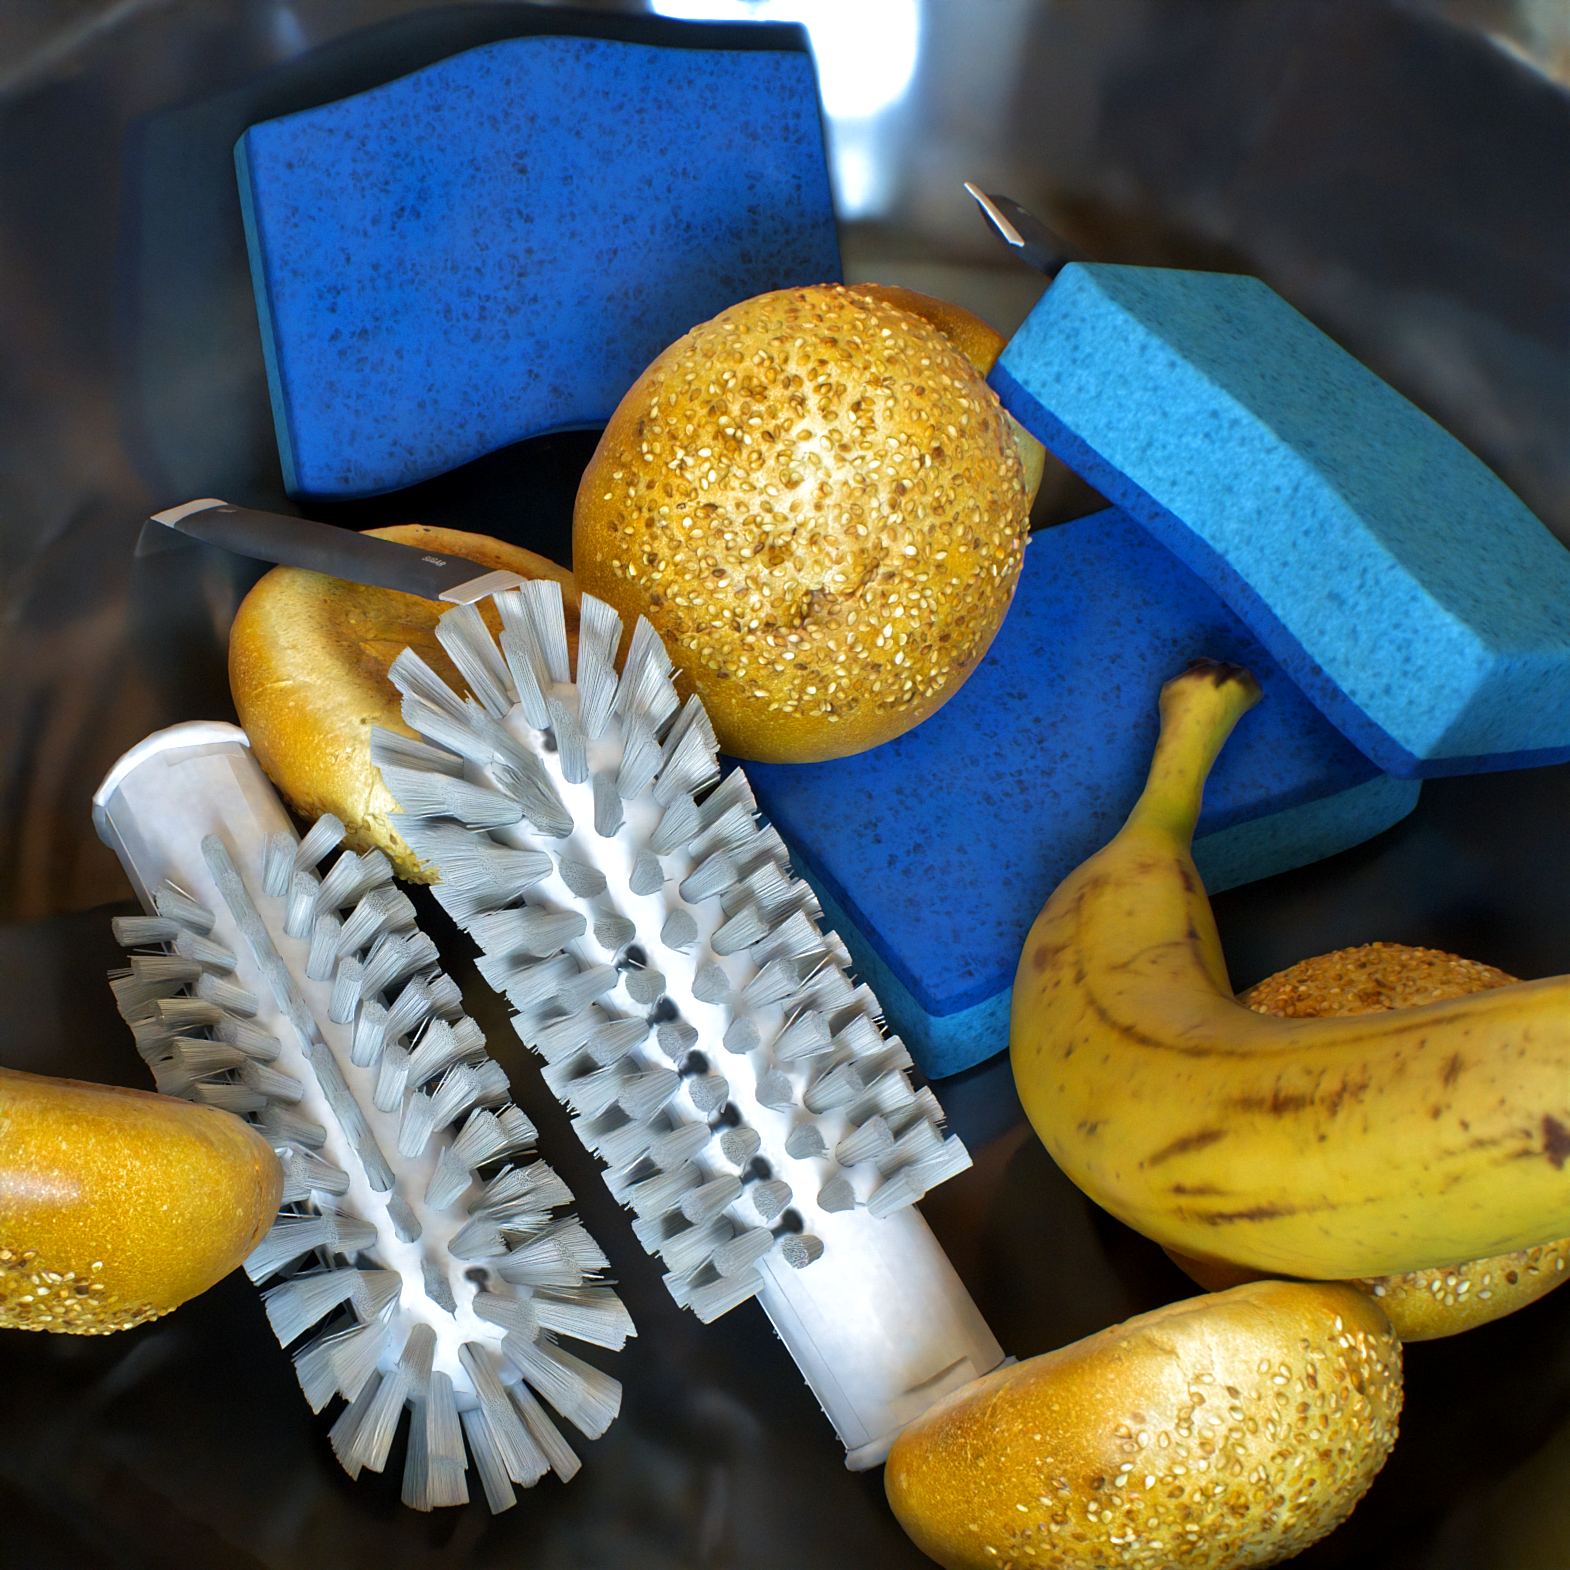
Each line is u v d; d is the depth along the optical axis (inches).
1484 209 29.89
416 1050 26.71
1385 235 30.29
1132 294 28.31
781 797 28.49
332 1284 25.95
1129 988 25.89
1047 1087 25.90
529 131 29.87
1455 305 30.07
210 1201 24.50
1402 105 30.09
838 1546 26.56
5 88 29.69
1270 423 27.79
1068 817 28.29
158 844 28.00
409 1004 26.82
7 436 29.89
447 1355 25.74
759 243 30.17
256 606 28.77
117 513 30.36
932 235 31.41
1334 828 28.92
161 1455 26.32
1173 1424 23.81
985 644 28.19
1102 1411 23.88
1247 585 27.85
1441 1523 25.48
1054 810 28.32
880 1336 26.02
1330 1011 26.87
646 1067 26.37
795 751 28.14
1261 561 27.78
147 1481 25.97
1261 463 27.74
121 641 30.16
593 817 26.28
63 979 28.81
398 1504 26.61
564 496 31.21
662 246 30.06
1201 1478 23.87
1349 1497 24.60
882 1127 25.88
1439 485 28.63
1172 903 26.68
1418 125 30.06
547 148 29.90
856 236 31.49
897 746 28.65
